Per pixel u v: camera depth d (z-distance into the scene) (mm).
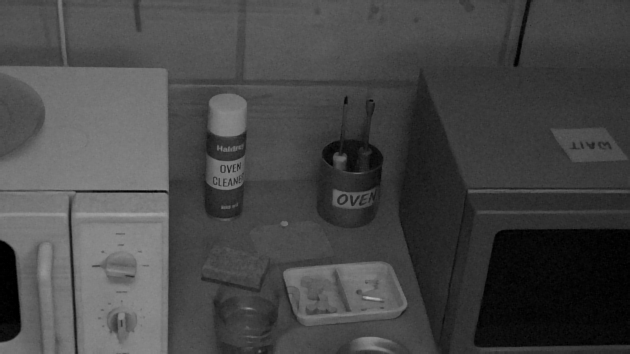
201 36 1691
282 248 1692
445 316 1490
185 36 1689
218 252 1633
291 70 1737
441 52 1747
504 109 1543
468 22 1724
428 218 1577
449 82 1593
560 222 1367
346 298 1579
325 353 1515
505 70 1635
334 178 1708
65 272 1343
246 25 1687
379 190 1838
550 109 1552
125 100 1509
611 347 1493
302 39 1710
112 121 1464
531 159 1444
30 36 1663
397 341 1545
